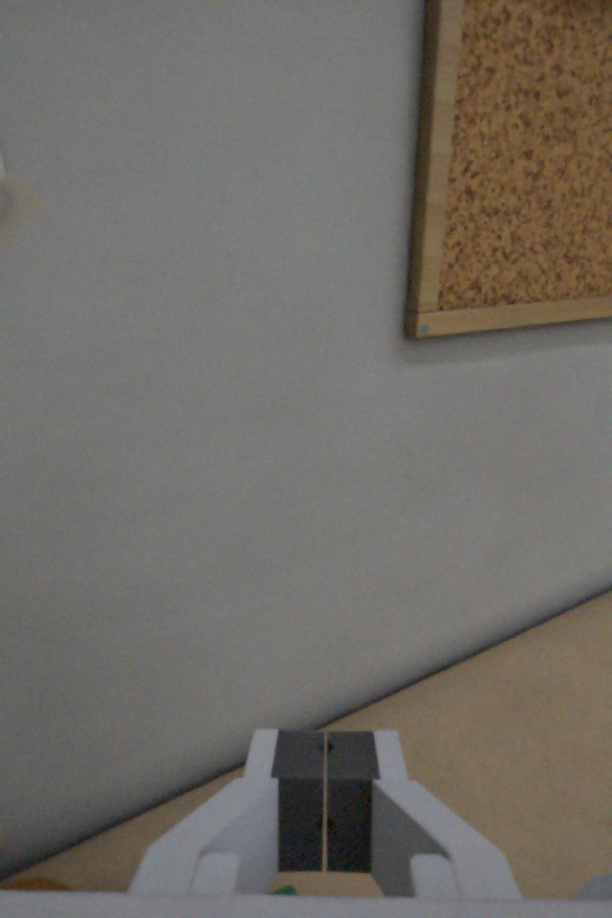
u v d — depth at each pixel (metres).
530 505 0.548
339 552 0.438
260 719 0.468
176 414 0.325
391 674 0.540
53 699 0.358
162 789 0.441
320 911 0.055
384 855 0.086
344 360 0.370
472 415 0.455
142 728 0.406
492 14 0.319
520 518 0.548
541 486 0.545
